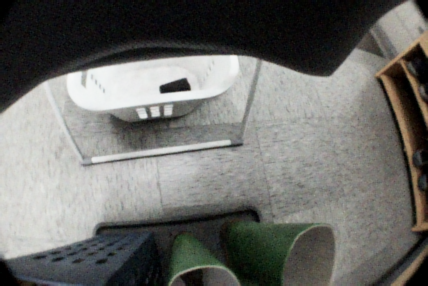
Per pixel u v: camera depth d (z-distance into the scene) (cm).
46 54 8.7
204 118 65.2
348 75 86.1
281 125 69.4
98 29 8.9
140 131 60.4
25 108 54.6
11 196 44.9
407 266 48.0
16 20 5.7
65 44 8.8
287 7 9.3
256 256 28.8
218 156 62.3
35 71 9.1
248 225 41.6
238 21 10.4
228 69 48.3
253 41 11.9
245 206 56.2
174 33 10.7
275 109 71.0
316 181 65.5
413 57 69.7
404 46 102.2
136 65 64.5
